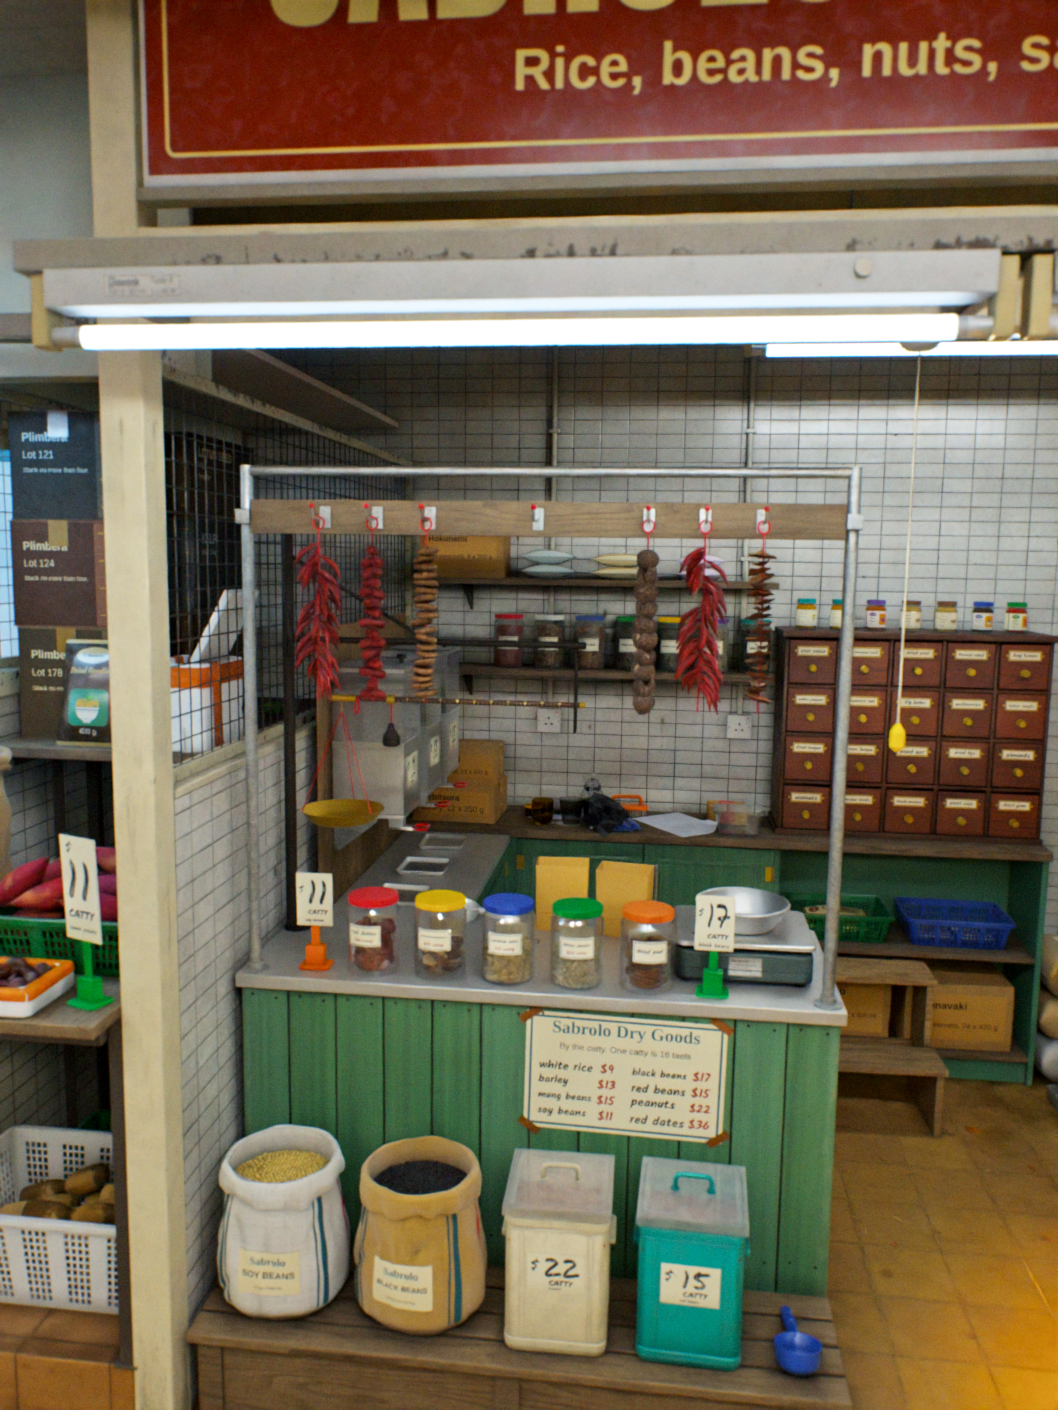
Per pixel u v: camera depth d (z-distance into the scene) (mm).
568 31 1695
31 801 2760
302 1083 2383
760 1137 2267
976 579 3821
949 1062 3714
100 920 2000
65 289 1443
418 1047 2337
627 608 3987
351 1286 2282
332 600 2201
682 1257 2039
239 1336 2131
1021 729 3587
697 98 1684
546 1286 2077
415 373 3977
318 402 3375
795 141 1674
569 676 3794
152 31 1775
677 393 3870
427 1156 2303
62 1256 2269
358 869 3199
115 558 1934
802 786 3702
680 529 2134
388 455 3670
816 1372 2061
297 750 2756
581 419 3923
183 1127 2148
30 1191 2548
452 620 4075
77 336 1468
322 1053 2368
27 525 2540
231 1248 2155
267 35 1753
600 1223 2049
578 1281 2068
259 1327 2157
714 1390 2011
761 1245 2296
